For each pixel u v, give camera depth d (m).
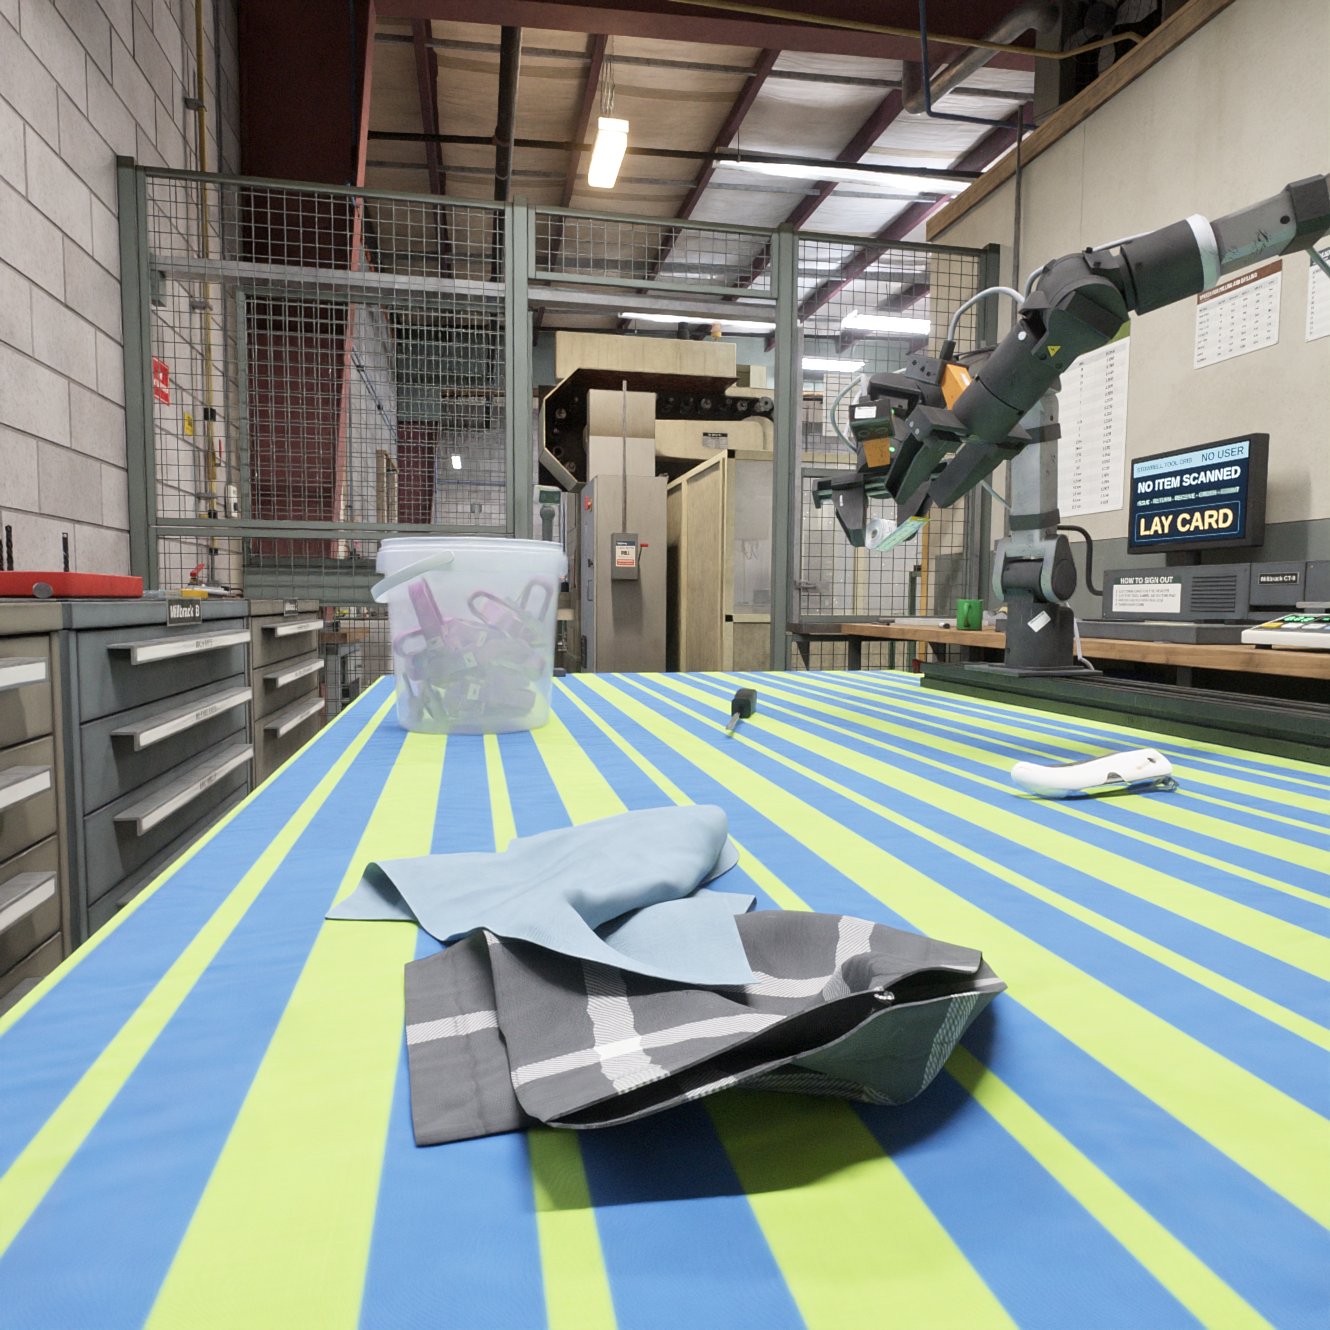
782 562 3.457
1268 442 2.236
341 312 4.680
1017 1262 0.185
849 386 0.955
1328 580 1.992
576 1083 0.225
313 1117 0.235
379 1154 0.219
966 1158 0.220
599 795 0.623
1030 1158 0.220
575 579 8.673
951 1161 0.218
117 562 2.880
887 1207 0.202
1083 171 3.067
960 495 0.894
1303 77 2.251
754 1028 0.248
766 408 8.406
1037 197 3.318
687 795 0.625
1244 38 2.422
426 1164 0.216
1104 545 2.977
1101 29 4.471
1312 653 1.611
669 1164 0.216
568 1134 0.228
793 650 6.148
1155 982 0.323
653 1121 0.234
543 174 8.015
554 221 9.515
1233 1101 0.246
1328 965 0.339
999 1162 0.218
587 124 7.109
